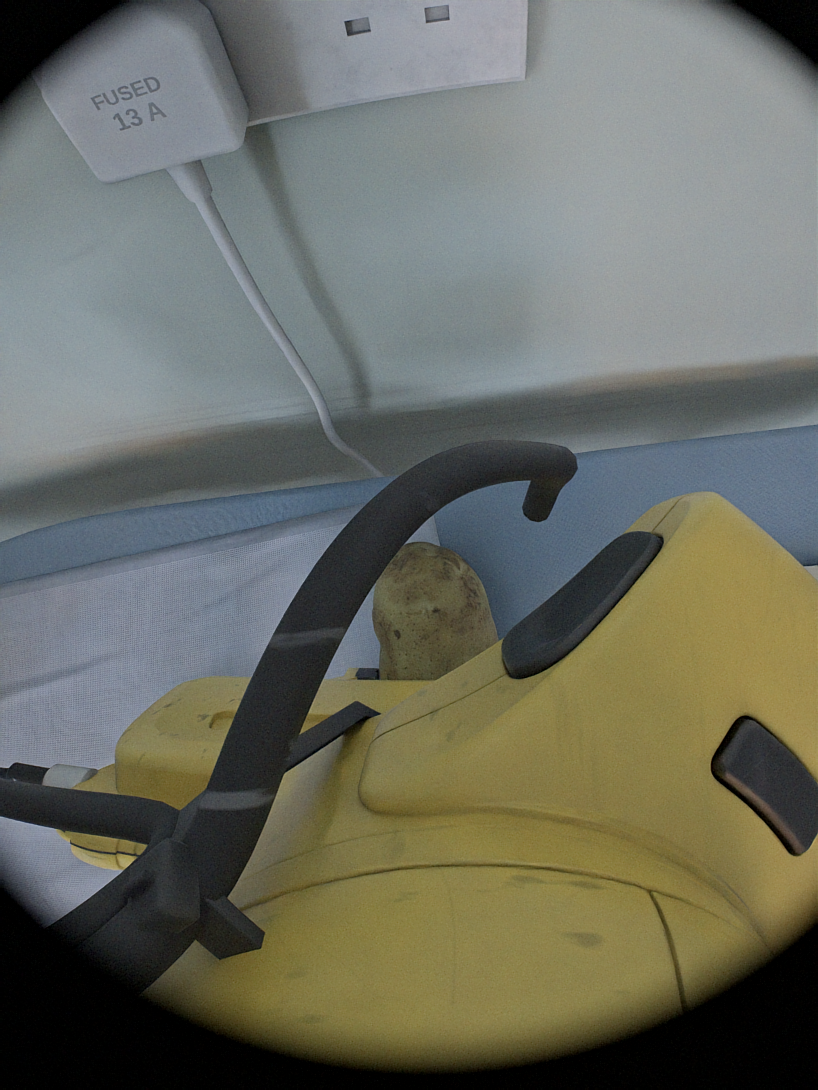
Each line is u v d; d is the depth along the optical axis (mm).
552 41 136
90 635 278
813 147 168
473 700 69
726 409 373
